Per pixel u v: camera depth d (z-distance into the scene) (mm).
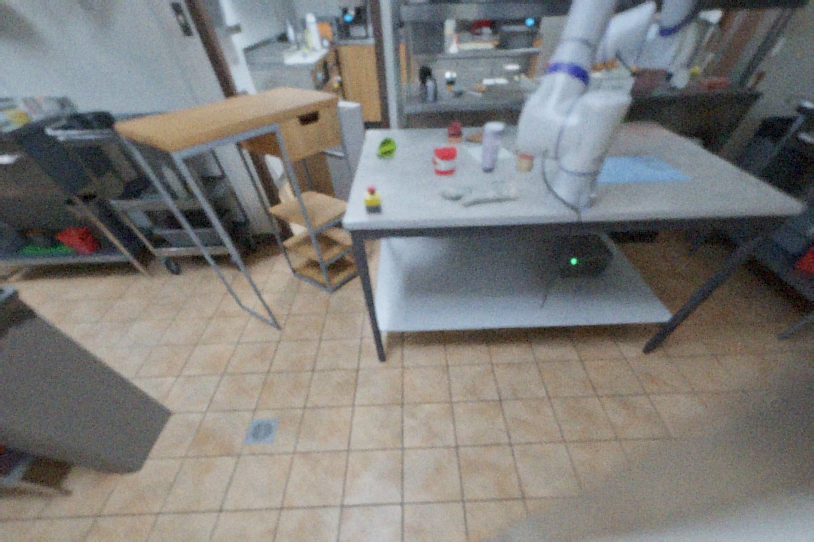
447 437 1462
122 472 1365
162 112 1822
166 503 1299
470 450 1419
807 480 94
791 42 1692
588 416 1517
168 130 1173
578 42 831
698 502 132
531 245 2053
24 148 1600
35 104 1641
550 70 886
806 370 93
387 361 1766
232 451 1440
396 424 1511
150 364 1789
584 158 932
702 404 1546
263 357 1805
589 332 1878
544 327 1913
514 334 1880
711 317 1938
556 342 1831
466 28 4006
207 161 2071
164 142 1099
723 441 120
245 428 1514
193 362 1792
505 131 1639
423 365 1742
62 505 1303
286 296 2159
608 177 1223
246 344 1874
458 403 1579
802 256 1831
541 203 1099
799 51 1724
